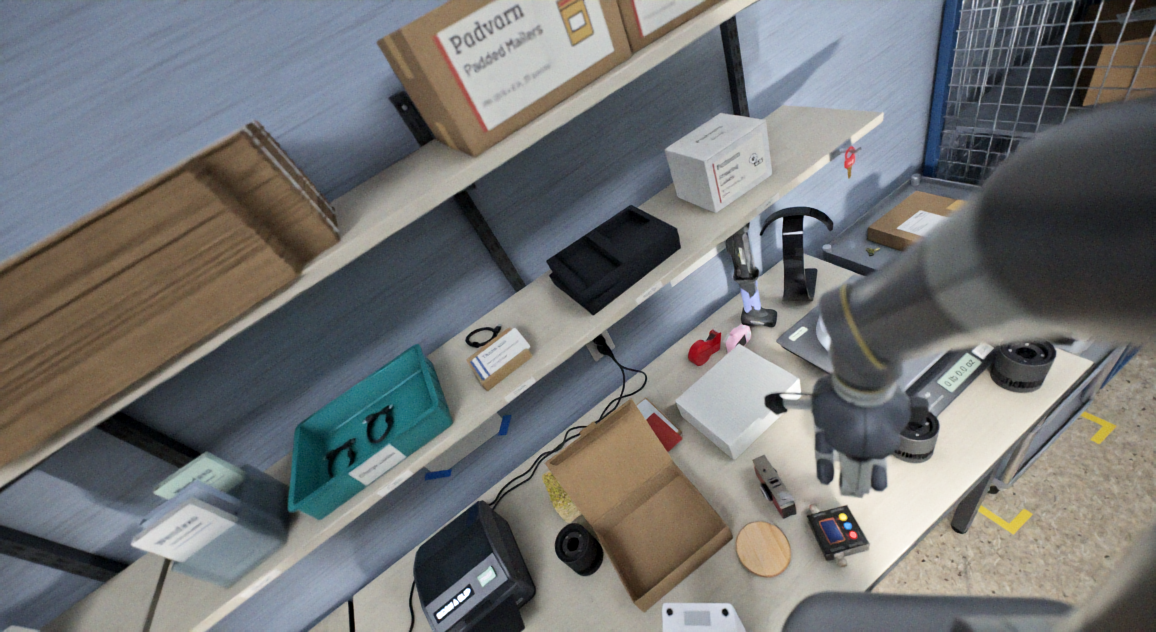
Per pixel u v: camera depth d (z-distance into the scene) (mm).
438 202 543
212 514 618
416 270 844
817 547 805
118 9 529
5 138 531
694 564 840
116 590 770
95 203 593
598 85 576
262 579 663
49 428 446
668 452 1053
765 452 963
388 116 711
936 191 1404
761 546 831
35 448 457
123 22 535
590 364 1187
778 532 837
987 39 1403
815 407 512
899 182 1524
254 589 664
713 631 656
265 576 663
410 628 991
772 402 530
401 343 896
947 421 866
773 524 859
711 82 977
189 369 733
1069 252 133
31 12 500
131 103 568
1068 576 1279
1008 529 1401
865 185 1435
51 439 461
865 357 394
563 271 833
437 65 492
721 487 947
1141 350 1601
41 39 511
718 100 1007
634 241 811
